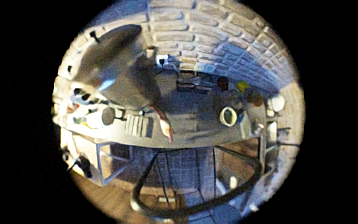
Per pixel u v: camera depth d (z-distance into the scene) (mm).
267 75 439
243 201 425
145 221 366
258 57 315
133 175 1082
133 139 443
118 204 500
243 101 579
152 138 457
